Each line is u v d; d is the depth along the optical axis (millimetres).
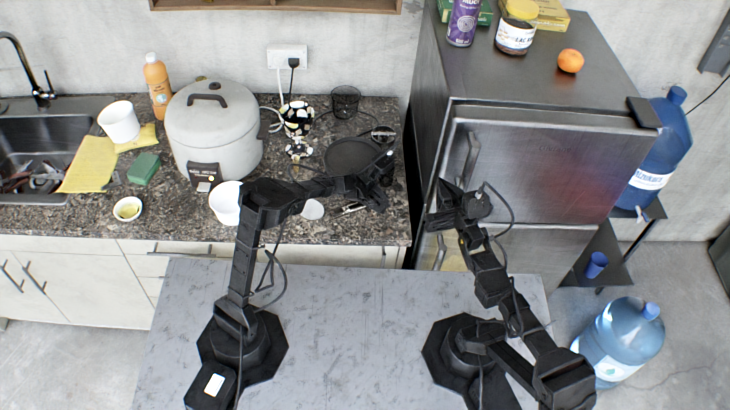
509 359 936
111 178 1378
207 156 1262
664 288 2270
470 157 1013
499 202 1223
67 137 1606
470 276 1298
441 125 1122
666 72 1613
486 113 1027
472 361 1062
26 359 1807
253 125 1297
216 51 1527
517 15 1092
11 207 1281
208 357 1095
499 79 1103
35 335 1879
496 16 1294
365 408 1060
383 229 1335
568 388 744
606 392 1922
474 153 1001
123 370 1837
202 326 1151
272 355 1112
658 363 2013
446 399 1084
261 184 917
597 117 1055
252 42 1509
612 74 1168
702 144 1896
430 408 1069
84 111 1552
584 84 1125
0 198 1295
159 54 1520
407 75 1630
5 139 1587
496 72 1120
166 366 1079
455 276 1295
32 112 1537
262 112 1599
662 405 1887
